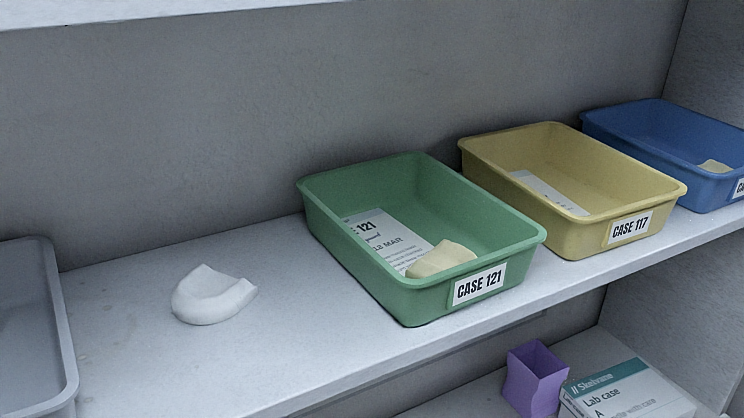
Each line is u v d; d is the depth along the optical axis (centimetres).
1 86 51.8
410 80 73.4
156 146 61.1
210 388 49.1
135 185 61.8
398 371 95.8
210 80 60.8
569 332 121.0
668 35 94.7
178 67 58.6
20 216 57.4
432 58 73.6
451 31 73.2
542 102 87.0
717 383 103.7
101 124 57.4
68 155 57.1
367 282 59.3
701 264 101.2
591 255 67.2
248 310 57.5
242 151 66.2
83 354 51.8
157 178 62.6
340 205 71.3
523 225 61.7
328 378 50.5
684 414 96.4
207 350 52.8
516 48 79.8
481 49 76.8
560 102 88.9
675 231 72.6
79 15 29.0
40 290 57.5
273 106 65.7
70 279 60.7
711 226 73.9
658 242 70.3
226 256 65.0
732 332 99.2
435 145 80.2
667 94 99.6
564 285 62.6
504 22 76.8
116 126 58.2
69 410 41.2
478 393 107.6
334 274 62.9
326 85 67.8
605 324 122.9
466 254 62.5
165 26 56.4
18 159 55.1
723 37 89.7
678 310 107.2
